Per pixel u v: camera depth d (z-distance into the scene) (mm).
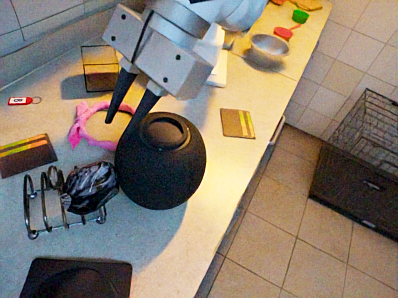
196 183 430
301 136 2085
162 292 405
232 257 1386
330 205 1711
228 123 665
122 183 422
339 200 1734
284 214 1607
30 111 582
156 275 419
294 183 1773
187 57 290
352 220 1666
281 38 910
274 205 1635
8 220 428
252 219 1547
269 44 927
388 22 1447
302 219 1607
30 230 384
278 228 1540
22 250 404
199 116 669
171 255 442
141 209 484
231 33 937
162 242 453
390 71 1587
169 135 408
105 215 453
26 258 398
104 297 370
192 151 401
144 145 387
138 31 312
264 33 912
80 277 381
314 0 1437
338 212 1687
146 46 310
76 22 716
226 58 839
